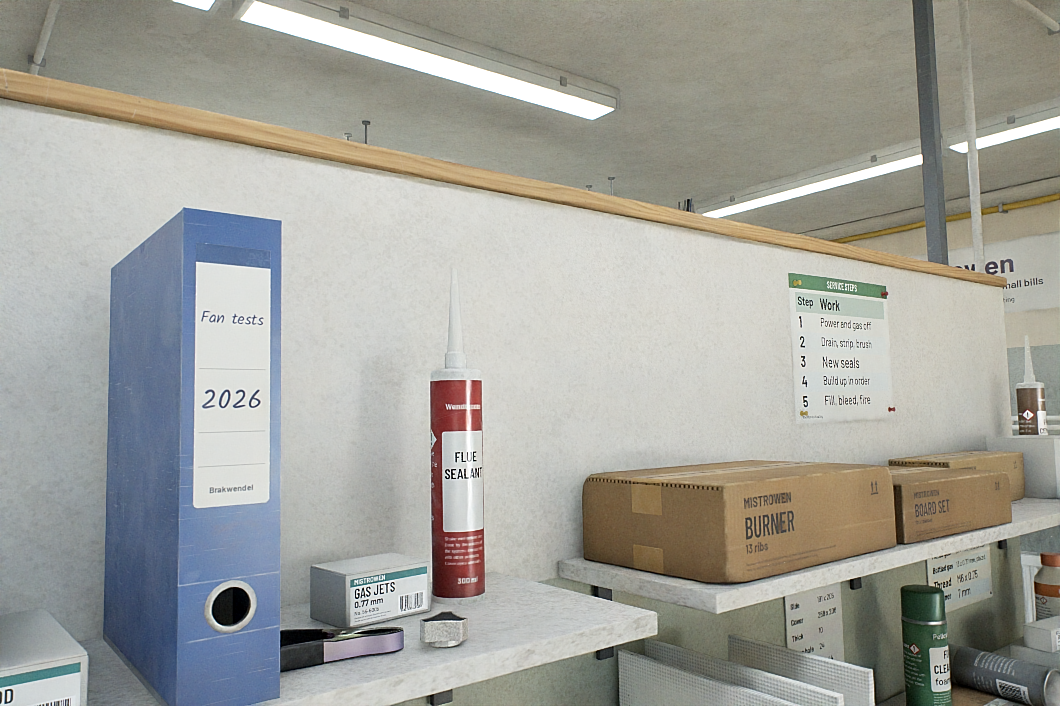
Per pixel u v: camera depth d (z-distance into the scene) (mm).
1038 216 3821
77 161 658
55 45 2219
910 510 995
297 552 746
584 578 890
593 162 3348
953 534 1056
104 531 650
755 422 1183
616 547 886
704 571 789
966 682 1355
